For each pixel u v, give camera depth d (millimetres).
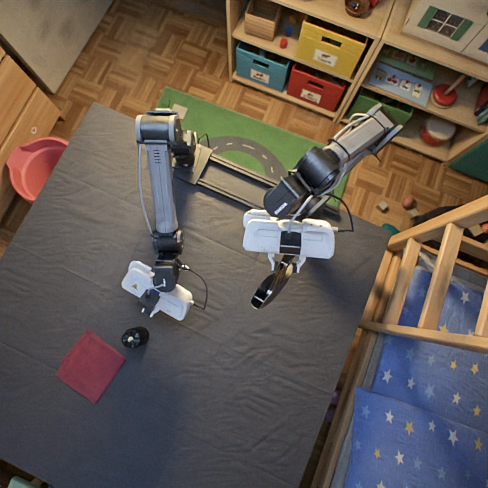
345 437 1303
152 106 1973
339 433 1313
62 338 1050
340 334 1074
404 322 1299
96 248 1105
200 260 1106
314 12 1349
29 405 1012
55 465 983
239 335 1065
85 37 2003
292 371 1049
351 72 1588
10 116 1548
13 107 1545
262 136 1944
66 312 1065
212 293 1088
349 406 1329
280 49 1657
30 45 1678
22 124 1632
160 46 2050
